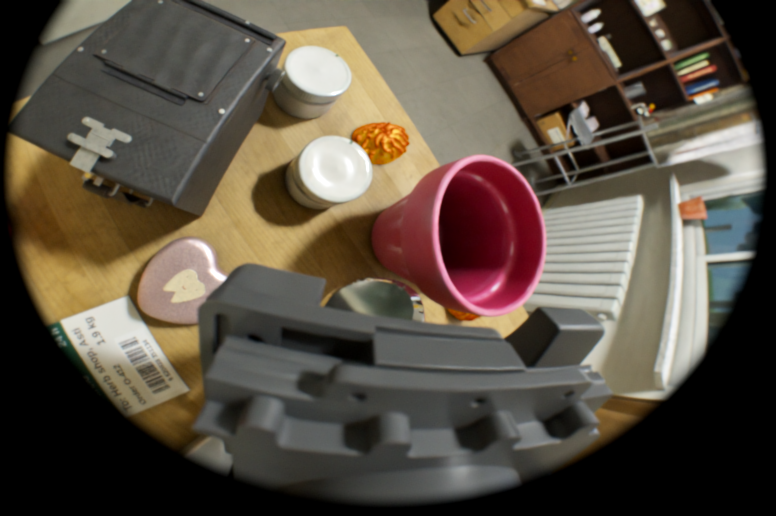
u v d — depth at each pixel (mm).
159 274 154
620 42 1631
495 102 2138
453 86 1893
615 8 1523
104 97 93
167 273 157
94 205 162
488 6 1623
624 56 1662
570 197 1995
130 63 100
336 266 254
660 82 1559
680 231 925
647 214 1239
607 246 1089
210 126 117
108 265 157
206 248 176
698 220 1014
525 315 376
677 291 662
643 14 1243
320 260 248
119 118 96
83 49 89
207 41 121
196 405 154
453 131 1746
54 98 81
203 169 127
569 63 1747
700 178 1175
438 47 1951
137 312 158
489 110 2051
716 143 888
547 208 2020
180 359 163
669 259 882
